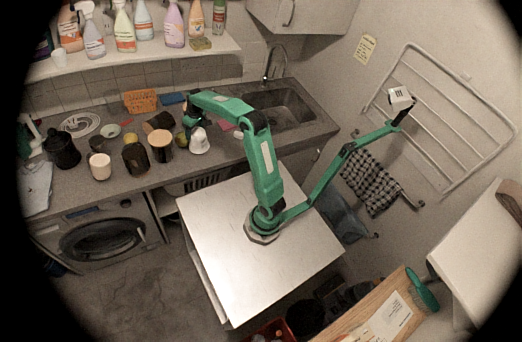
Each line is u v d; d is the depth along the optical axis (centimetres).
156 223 142.7
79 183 90.5
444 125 100.9
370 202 137.8
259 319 150.1
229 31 130.0
